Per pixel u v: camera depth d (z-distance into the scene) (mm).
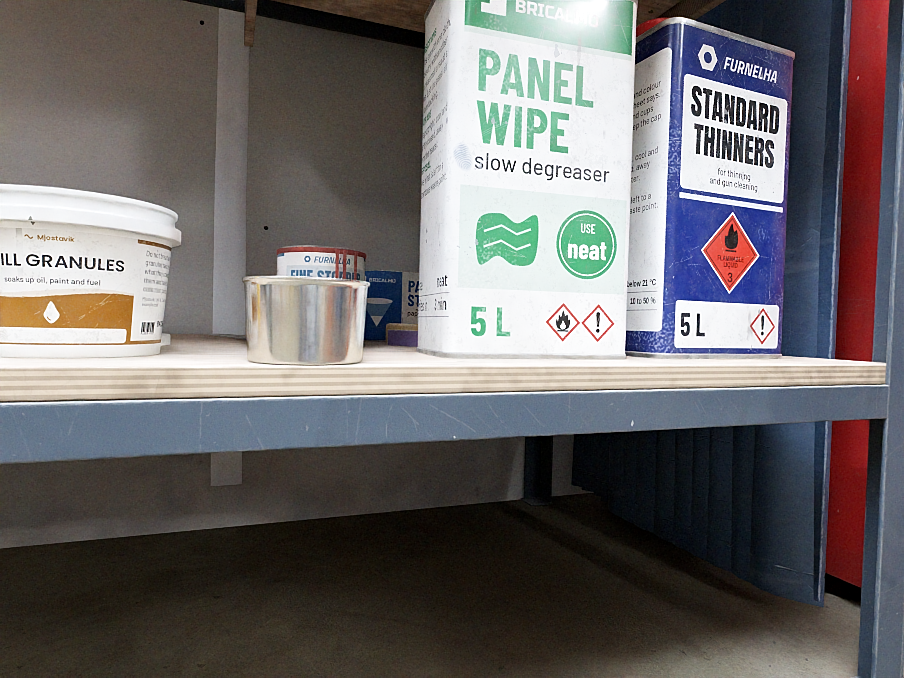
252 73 959
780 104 576
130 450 310
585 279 485
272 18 961
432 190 495
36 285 346
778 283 584
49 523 880
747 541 753
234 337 783
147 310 392
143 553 854
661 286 530
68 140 871
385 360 411
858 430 734
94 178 884
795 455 704
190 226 934
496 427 386
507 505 1125
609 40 483
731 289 559
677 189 527
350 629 658
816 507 689
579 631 666
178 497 943
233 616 680
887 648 538
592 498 1185
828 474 682
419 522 1017
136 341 386
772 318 583
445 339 458
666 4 745
